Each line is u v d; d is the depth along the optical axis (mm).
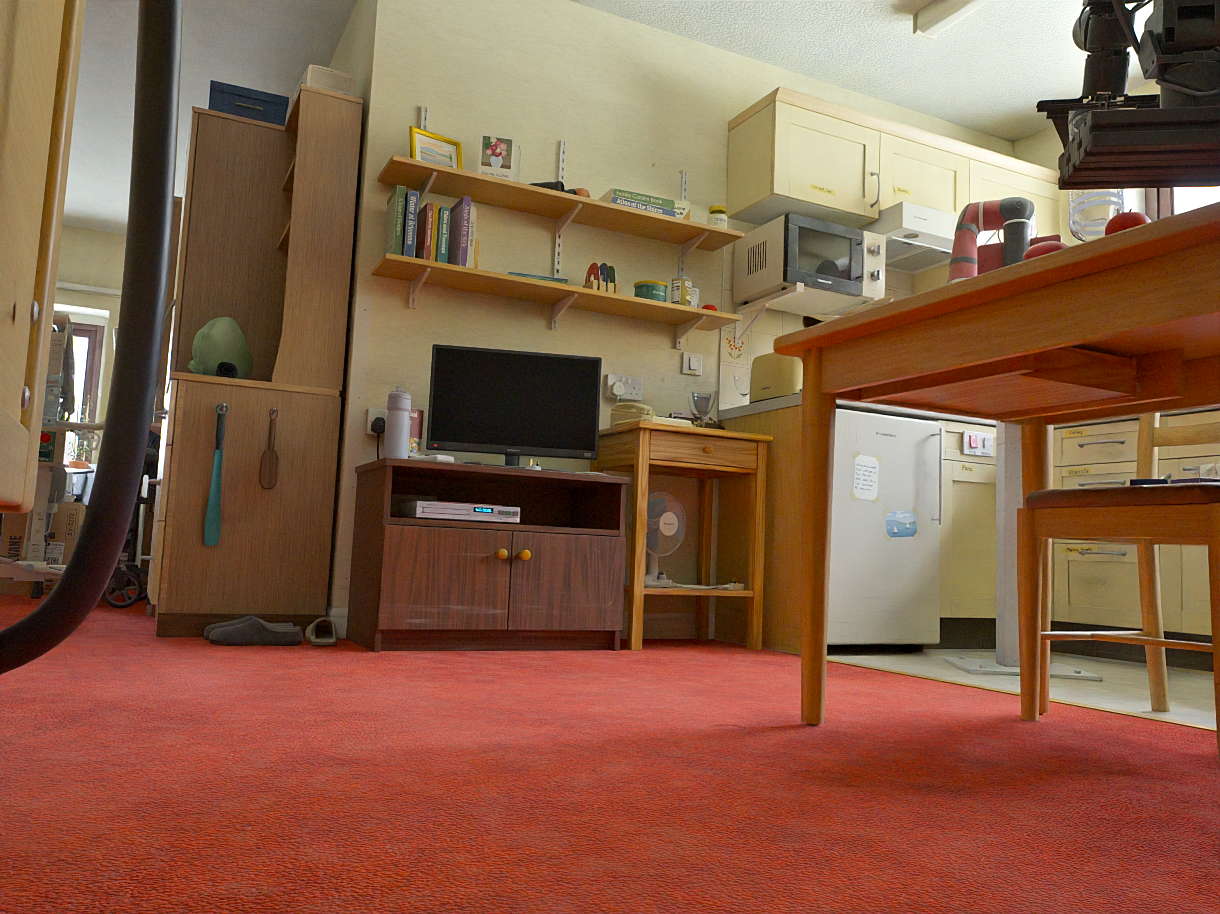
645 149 3699
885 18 3625
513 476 2951
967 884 920
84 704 1682
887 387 1836
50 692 1792
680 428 3189
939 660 3168
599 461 3419
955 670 2873
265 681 2051
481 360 3131
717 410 3759
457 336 3308
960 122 4440
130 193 493
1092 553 3351
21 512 640
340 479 3137
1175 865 1011
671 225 3520
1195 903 894
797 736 1670
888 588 3270
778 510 3357
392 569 2714
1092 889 922
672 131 3760
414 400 3225
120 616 3521
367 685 2056
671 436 3192
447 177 3157
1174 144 981
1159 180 1078
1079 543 3461
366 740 1477
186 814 1041
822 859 979
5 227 488
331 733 1520
